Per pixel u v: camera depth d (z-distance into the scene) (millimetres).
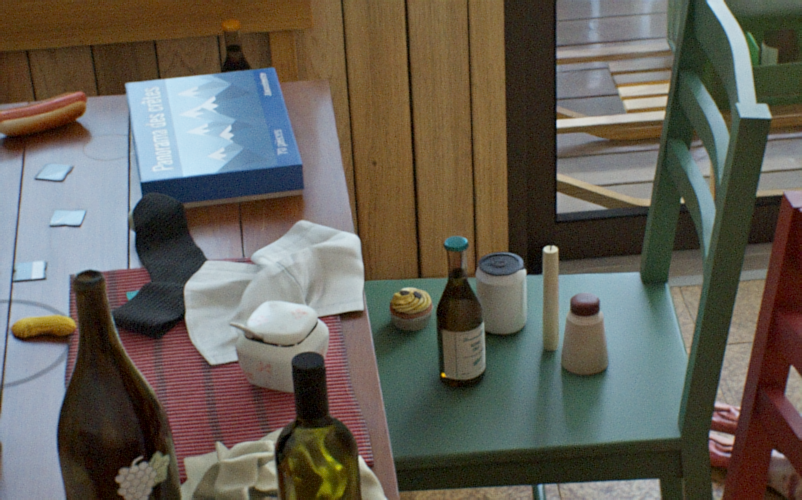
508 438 2646
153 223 2527
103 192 2650
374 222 3577
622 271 3764
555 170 3680
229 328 2357
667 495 3171
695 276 3745
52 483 2148
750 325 3608
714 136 2586
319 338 2254
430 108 3458
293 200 2615
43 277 2481
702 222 2617
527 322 2867
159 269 2476
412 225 3589
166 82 2798
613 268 3774
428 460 2624
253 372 2255
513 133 3565
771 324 2274
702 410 2604
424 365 2789
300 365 1823
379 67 3403
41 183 2675
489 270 2794
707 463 2655
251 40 3352
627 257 3803
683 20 2713
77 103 2785
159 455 1935
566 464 2659
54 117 2777
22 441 2211
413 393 2736
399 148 3496
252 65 3378
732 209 2431
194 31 3275
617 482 3256
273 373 2242
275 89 2769
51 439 2212
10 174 2698
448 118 3472
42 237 2562
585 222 3748
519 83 3509
